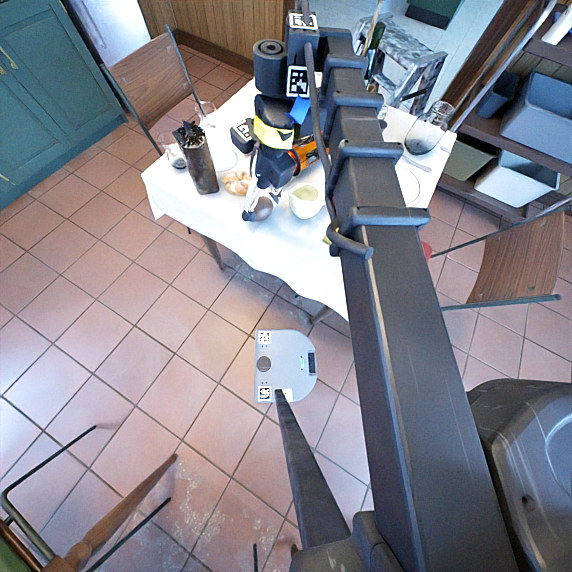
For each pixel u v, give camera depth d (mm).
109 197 1492
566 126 1068
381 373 118
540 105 1266
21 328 1157
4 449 973
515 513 98
